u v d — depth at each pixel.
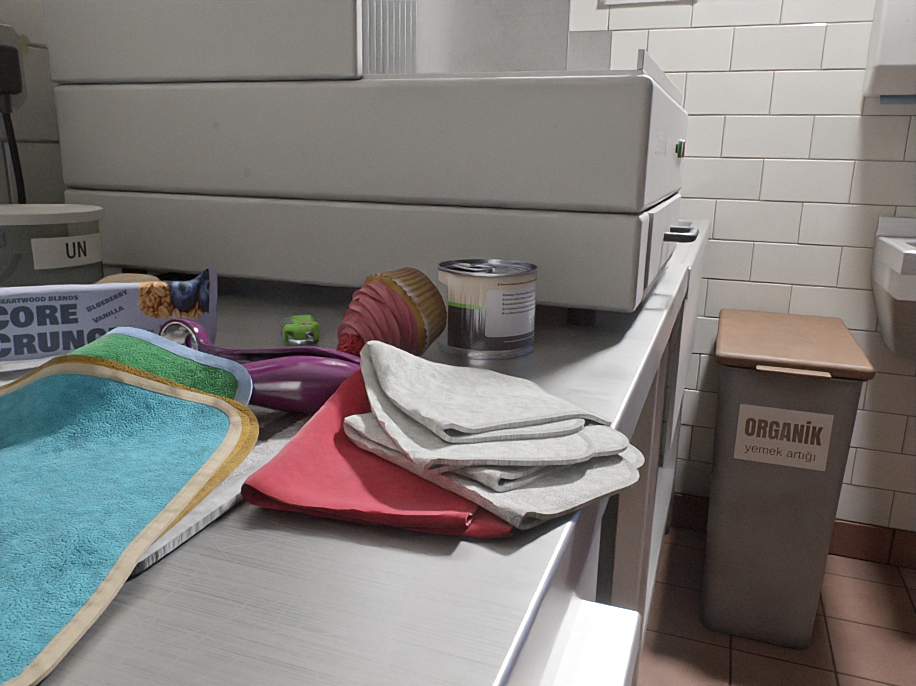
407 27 0.769
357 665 0.212
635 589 1.100
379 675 0.208
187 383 0.372
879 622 1.686
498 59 0.692
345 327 0.490
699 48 1.808
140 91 0.712
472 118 0.606
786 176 1.806
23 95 0.755
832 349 1.507
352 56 0.630
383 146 0.638
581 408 0.414
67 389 0.348
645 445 1.045
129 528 0.265
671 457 1.998
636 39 1.853
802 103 1.759
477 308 0.521
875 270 1.735
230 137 0.689
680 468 2.063
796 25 1.728
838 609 1.732
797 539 1.521
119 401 0.350
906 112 1.691
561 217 0.599
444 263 0.565
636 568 1.092
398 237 0.653
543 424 0.357
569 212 0.599
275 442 0.359
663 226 0.738
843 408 1.426
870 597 1.782
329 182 0.664
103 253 0.773
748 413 1.490
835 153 1.759
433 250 0.644
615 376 0.497
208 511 0.289
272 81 0.667
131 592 0.245
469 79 0.602
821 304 1.844
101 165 0.748
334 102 0.645
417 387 0.382
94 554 0.250
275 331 0.601
